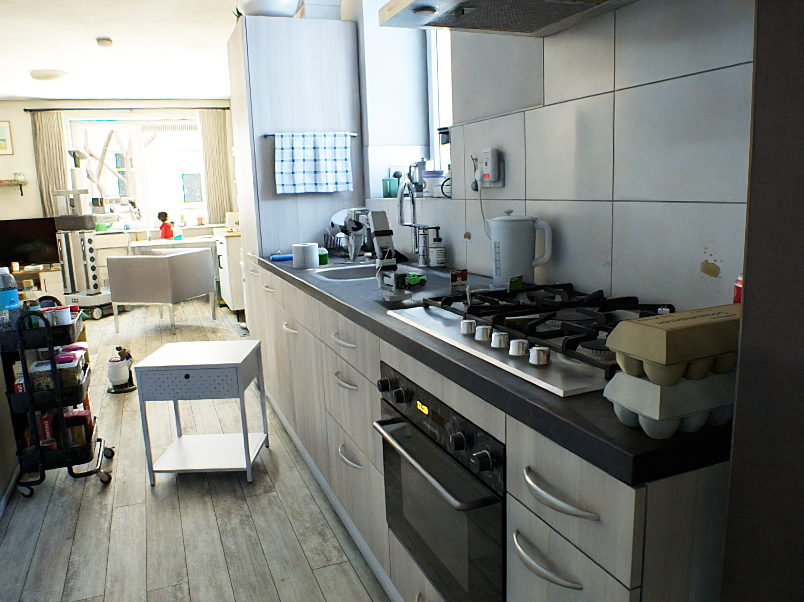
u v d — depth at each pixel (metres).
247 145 3.167
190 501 2.570
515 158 1.959
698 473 0.778
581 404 0.908
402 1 1.421
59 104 7.070
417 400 1.360
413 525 1.469
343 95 3.224
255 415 3.555
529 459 0.960
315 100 3.174
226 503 2.545
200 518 2.430
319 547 2.206
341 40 3.173
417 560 1.458
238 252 6.025
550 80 1.748
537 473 0.942
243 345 2.904
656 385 0.764
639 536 0.758
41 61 5.097
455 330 1.369
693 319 0.795
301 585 1.992
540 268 1.898
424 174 2.649
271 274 2.897
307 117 3.173
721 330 0.771
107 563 2.137
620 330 0.803
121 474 2.841
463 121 2.262
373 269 2.651
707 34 1.247
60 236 6.534
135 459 3.002
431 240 2.612
